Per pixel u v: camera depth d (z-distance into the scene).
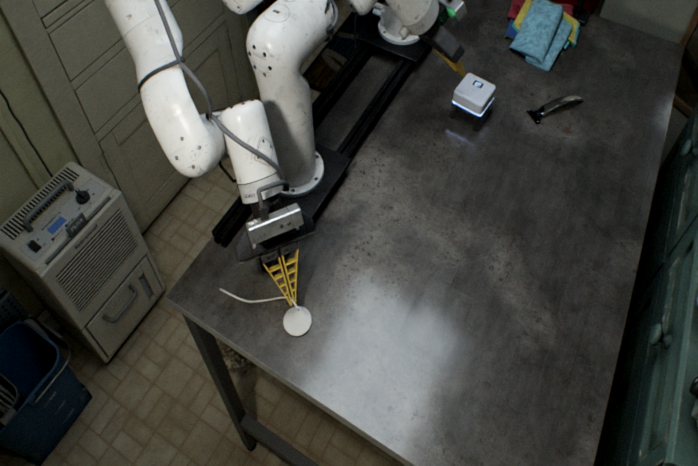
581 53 1.339
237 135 0.785
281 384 1.652
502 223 1.035
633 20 1.826
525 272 0.972
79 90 1.495
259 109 0.794
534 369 0.867
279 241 0.857
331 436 1.564
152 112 0.731
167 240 1.959
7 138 1.352
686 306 0.875
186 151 0.742
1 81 1.297
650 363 1.003
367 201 1.065
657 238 1.301
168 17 0.758
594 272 0.972
